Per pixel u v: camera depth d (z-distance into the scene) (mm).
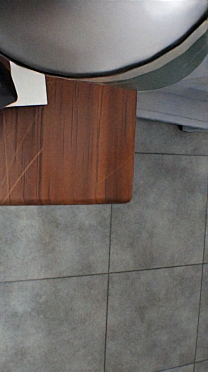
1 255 1084
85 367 1211
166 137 1260
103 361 1234
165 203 1277
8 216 1084
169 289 1310
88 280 1192
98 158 276
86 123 271
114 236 1215
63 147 266
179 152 1284
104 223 1198
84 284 1188
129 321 1259
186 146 1293
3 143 250
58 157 265
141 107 1044
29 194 259
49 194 264
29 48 51
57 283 1154
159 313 1302
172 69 70
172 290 1315
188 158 1299
